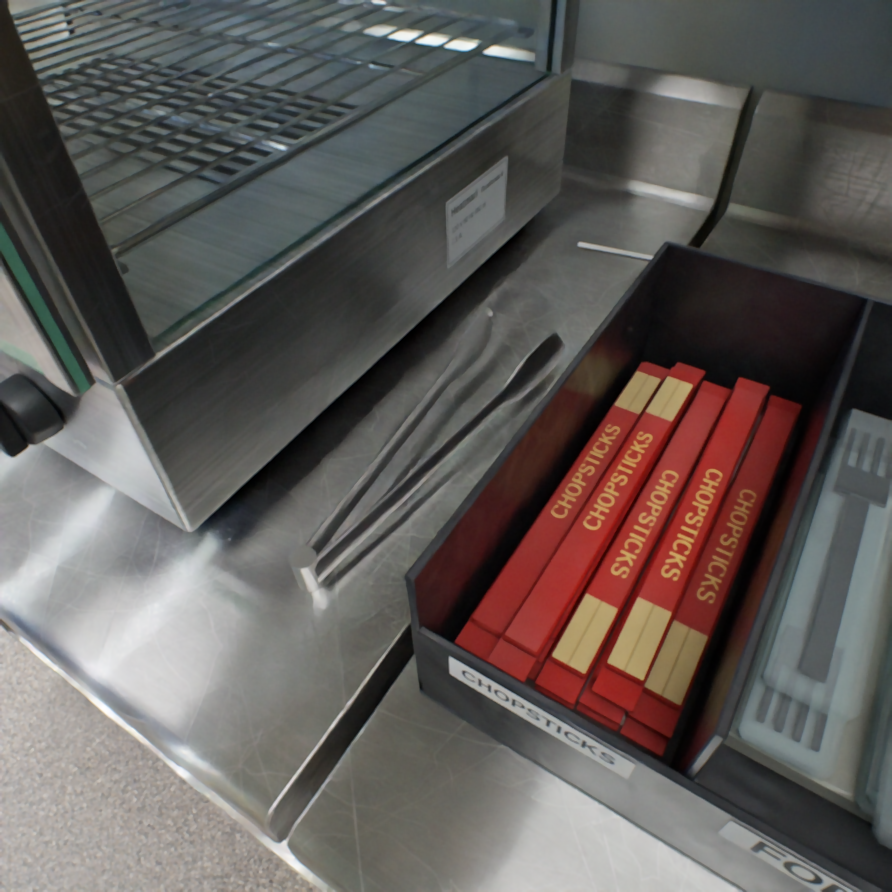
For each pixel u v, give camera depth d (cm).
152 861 104.4
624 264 55.5
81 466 38.2
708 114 56.9
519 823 27.1
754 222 59.6
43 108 21.0
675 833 25.1
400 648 33.6
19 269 22.7
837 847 25.8
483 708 27.8
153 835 106.9
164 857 104.7
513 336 49.3
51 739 117.9
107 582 35.6
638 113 60.0
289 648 32.7
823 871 20.6
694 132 58.4
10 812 109.8
